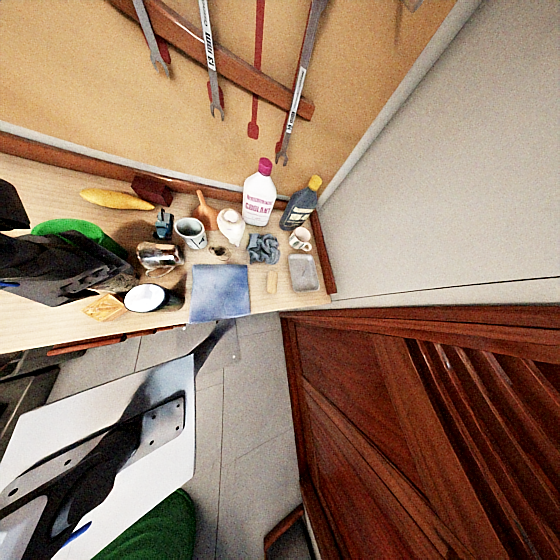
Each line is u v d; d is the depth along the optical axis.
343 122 0.379
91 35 0.261
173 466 0.293
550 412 0.281
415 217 0.349
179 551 0.761
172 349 1.047
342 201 0.565
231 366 1.133
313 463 1.026
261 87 0.295
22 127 0.365
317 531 0.880
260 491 0.996
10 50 0.278
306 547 0.931
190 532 0.840
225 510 0.928
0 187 0.178
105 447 0.245
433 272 0.322
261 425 1.088
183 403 0.312
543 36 0.245
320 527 0.890
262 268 0.528
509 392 0.302
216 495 0.929
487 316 0.260
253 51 0.274
